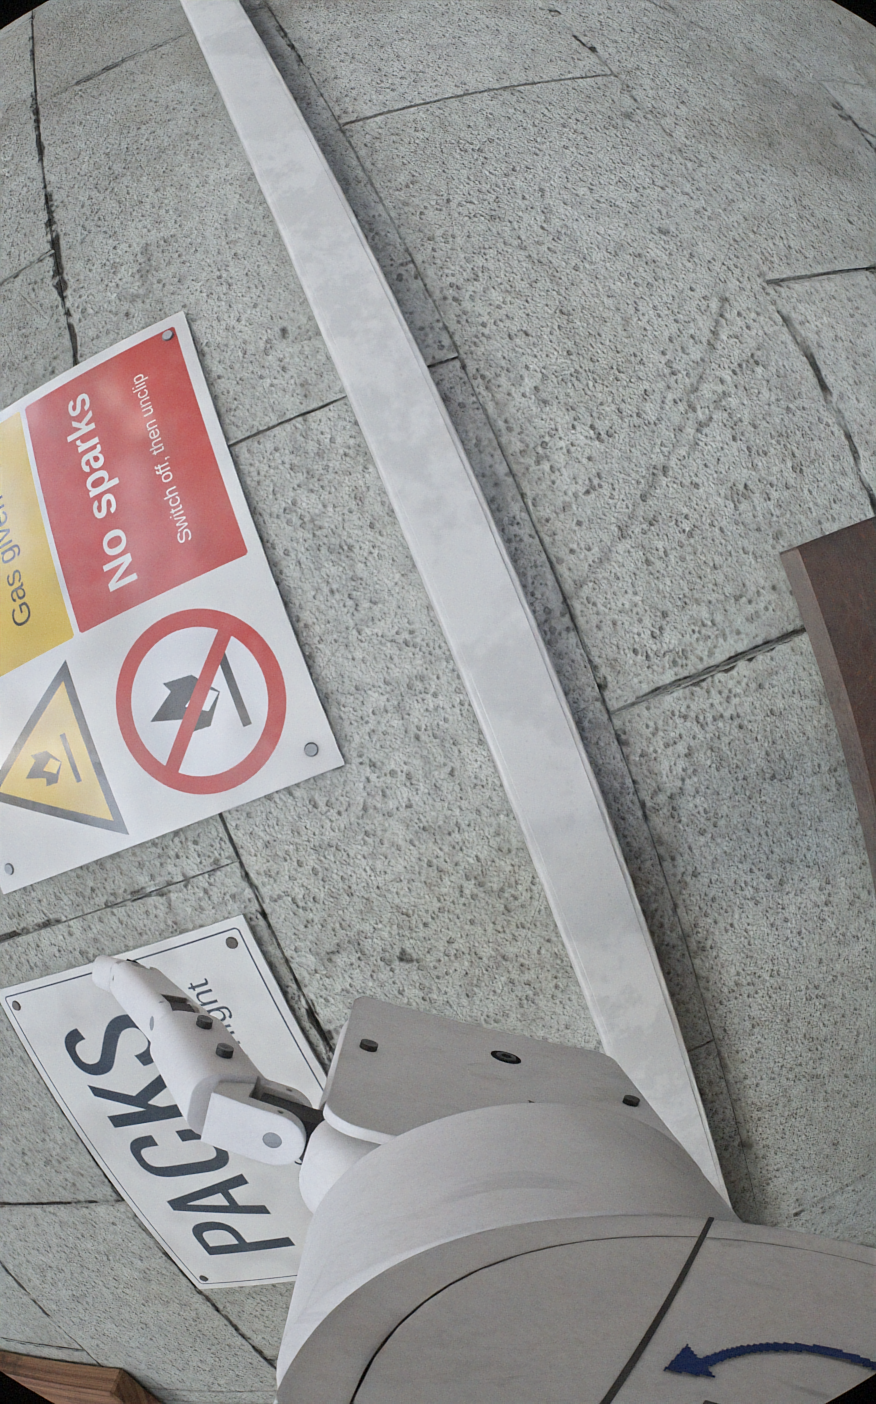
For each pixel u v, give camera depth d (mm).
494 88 373
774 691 386
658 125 374
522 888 390
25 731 380
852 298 379
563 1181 71
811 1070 394
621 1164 76
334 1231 75
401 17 369
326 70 371
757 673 386
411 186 376
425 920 390
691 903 390
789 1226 400
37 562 378
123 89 370
